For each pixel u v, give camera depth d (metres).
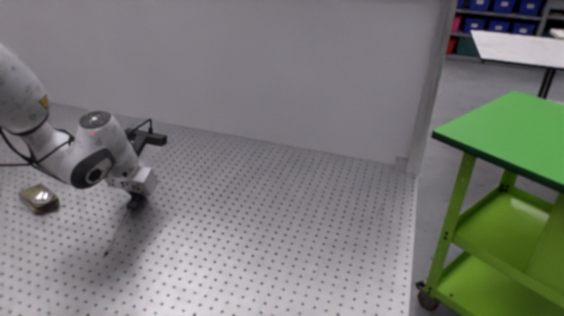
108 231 1.072
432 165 3.133
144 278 0.944
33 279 0.923
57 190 1.219
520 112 1.670
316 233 1.092
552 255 1.417
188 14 1.387
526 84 4.798
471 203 2.724
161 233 1.072
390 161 1.405
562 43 3.050
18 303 0.866
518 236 1.751
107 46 1.547
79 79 1.663
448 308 1.977
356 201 1.220
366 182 1.309
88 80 1.650
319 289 0.929
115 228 1.083
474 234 1.755
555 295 1.433
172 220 1.119
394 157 1.394
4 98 0.701
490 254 1.583
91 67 1.616
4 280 0.917
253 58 1.388
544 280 1.464
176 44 1.454
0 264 0.958
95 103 1.694
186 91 1.530
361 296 0.914
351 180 1.316
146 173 1.096
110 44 1.539
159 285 0.923
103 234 1.061
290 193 1.245
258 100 1.455
